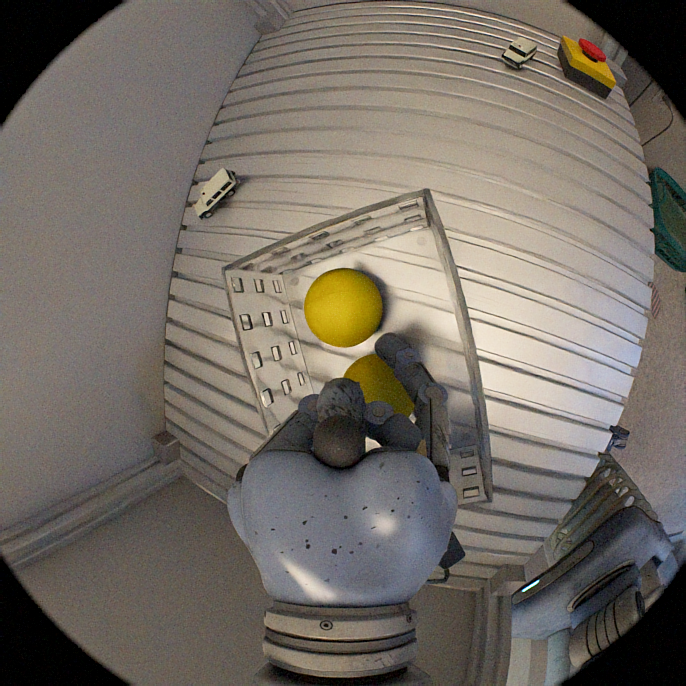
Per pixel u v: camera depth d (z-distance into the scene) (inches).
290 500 3.06
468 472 10.33
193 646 4.91
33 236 5.16
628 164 5.73
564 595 6.92
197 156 12.23
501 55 6.64
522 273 8.78
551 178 7.66
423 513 3.07
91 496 9.27
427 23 7.23
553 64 5.58
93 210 7.83
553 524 9.15
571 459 8.74
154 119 8.36
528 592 9.05
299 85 10.12
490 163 8.42
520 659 10.72
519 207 8.39
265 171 11.32
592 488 17.29
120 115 6.44
